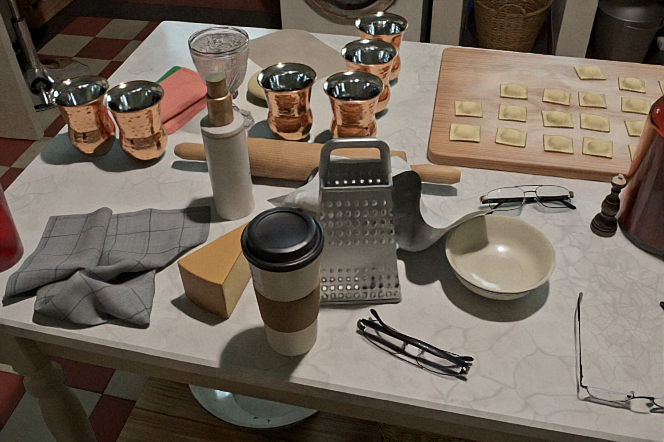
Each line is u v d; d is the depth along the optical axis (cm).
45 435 157.2
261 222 65.6
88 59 296.1
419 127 106.3
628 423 66.5
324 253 74.5
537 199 90.3
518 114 103.5
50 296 78.1
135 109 99.9
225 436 134.6
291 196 82.3
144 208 93.1
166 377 90.1
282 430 135.4
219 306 76.6
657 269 82.2
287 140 101.7
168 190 95.9
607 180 94.8
